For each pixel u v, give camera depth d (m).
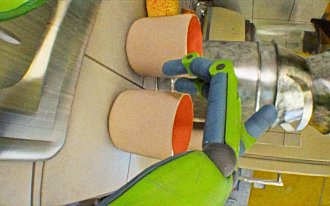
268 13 0.645
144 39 0.211
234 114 0.097
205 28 0.556
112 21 0.199
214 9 0.562
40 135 0.128
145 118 0.189
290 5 0.565
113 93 0.217
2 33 0.093
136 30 0.216
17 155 0.108
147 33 0.210
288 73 0.250
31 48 0.119
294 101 0.257
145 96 0.205
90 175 0.188
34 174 0.125
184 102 0.242
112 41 0.205
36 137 0.125
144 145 0.193
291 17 0.626
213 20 0.554
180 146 0.243
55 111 0.141
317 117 0.258
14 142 0.106
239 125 0.118
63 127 0.149
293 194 3.681
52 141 0.139
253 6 0.629
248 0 0.605
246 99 0.274
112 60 0.209
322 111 0.247
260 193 3.954
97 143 0.197
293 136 0.638
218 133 0.087
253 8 0.641
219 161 0.078
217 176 0.075
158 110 0.188
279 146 0.717
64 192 0.154
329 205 3.290
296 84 0.251
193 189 0.070
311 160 0.663
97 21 0.178
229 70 0.116
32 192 0.121
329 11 0.516
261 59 0.266
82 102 0.173
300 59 0.266
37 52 0.124
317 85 0.245
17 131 0.109
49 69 0.132
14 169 0.108
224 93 0.104
